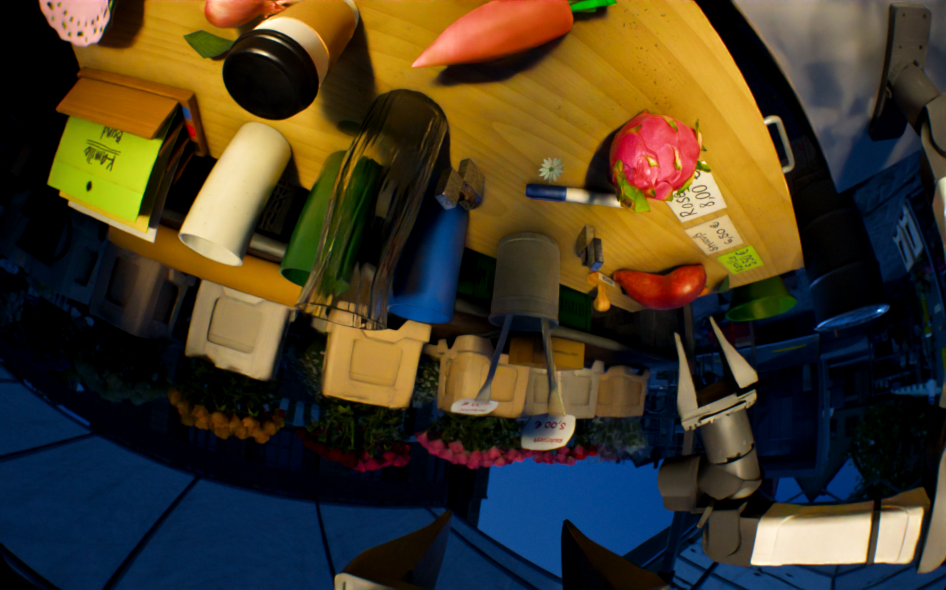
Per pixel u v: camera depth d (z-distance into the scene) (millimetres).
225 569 709
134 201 194
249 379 619
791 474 2815
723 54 148
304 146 312
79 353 311
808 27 104
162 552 523
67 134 109
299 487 2059
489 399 480
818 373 3103
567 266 550
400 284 342
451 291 359
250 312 660
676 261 472
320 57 131
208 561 691
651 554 1424
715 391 254
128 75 147
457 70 217
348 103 253
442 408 1008
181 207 401
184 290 677
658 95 205
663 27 148
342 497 2236
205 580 545
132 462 1072
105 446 958
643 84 200
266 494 1842
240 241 254
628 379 1383
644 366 1403
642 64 183
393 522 2094
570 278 600
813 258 983
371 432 765
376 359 819
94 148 145
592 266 373
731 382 251
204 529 940
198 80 194
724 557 155
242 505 1484
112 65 121
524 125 268
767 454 3995
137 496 774
